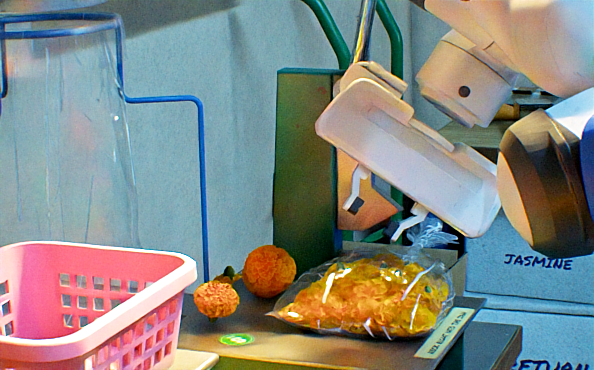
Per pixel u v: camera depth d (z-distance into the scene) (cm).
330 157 149.6
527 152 87.8
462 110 134.1
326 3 295.1
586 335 302.0
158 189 224.1
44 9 134.0
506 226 307.2
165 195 226.7
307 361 124.0
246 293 144.4
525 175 87.7
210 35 239.5
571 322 302.5
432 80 133.7
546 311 303.9
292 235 153.2
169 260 116.6
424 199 135.3
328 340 129.5
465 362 145.3
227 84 247.9
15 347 95.0
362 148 134.9
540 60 95.8
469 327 156.4
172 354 114.2
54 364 96.2
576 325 302.3
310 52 287.5
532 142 88.0
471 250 312.0
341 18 305.0
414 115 363.6
